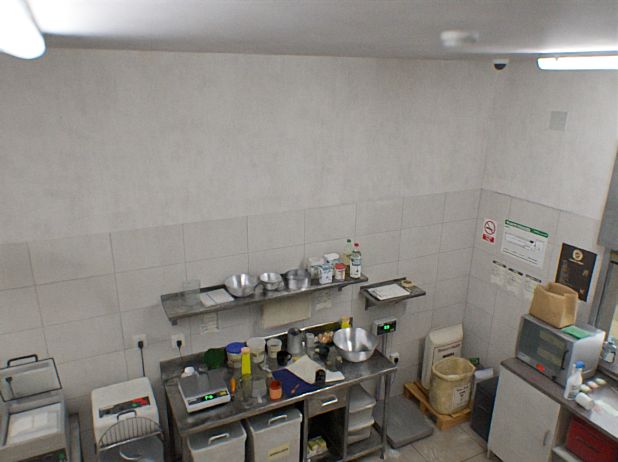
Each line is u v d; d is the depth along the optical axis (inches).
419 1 32.82
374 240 152.90
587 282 135.27
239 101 120.11
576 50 87.86
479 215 169.22
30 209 106.77
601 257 130.97
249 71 118.96
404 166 148.82
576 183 134.30
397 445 152.76
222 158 122.57
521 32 54.34
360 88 133.96
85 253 115.16
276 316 140.73
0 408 117.29
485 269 169.98
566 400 122.85
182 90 113.37
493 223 163.77
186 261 127.08
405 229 157.23
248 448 131.50
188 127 116.53
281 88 123.89
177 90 112.88
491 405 152.75
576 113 131.63
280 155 129.39
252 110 122.27
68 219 110.85
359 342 146.45
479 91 153.01
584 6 34.27
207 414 117.52
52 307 115.54
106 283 119.53
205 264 129.73
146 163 114.74
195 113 116.27
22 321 113.49
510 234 157.84
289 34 60.35
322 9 37.30
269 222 134.46
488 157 161.60
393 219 153.74
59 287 114.87
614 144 123.49
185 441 115.22
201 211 124.34
